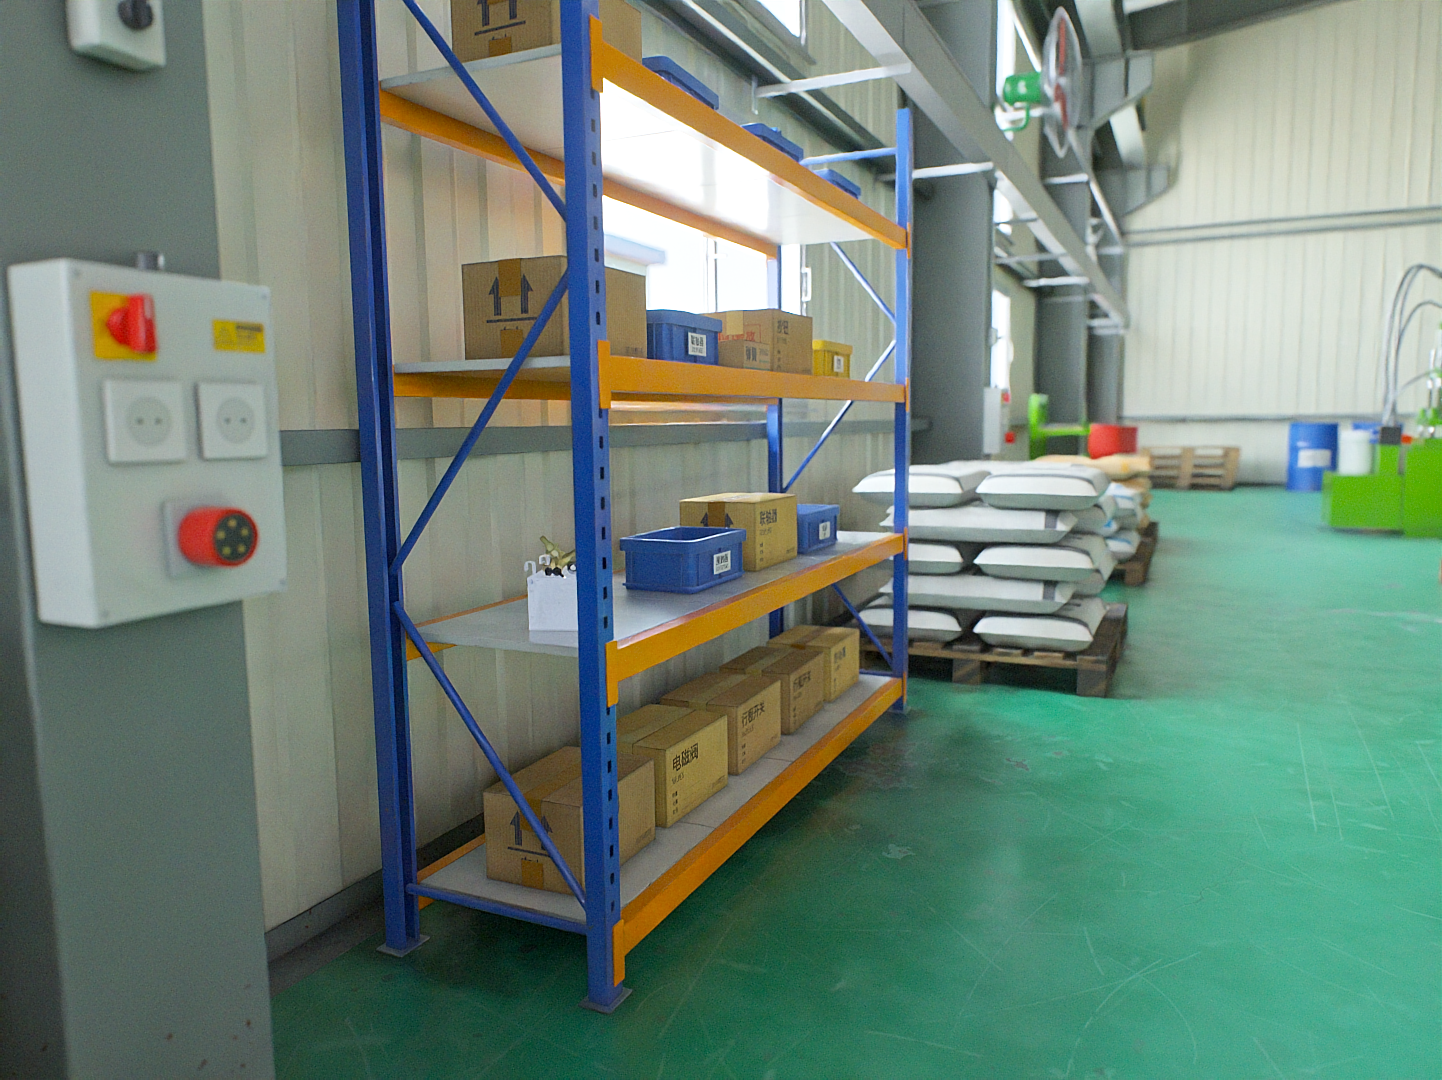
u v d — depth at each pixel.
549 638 1.842
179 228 1.182
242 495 1.167
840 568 2.840
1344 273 13.517
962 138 4.451
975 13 5.508
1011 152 5.298
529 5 1.741
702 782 2.371
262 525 1.194
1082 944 1.956
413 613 2.272
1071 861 2.321
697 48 3.412
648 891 1.937
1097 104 9.921
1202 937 1.977
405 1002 1.788
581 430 1.652
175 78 1.171
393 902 1.949
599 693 1.694
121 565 1.039
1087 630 3.701
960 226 5.664
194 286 1.102
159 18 1.101
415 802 2.297
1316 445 12.921
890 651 3.976
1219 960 1.893
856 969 1.877
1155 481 13.541
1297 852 2.354
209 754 1.246
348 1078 1.582
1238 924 2.025
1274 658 4.219
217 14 1.769
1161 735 3.224
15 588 1.260
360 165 1.786
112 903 1.140
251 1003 1.317
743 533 2.503
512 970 1.888
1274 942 1.955
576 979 1.855
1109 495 4.544
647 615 2.049
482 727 2.511
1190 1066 1.586
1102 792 2.743
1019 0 8.914
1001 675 3.995
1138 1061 1.600
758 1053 1.632
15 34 1.013
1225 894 2.152
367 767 2.161
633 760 2.141
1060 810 2.621
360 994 1.814
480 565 2.479
